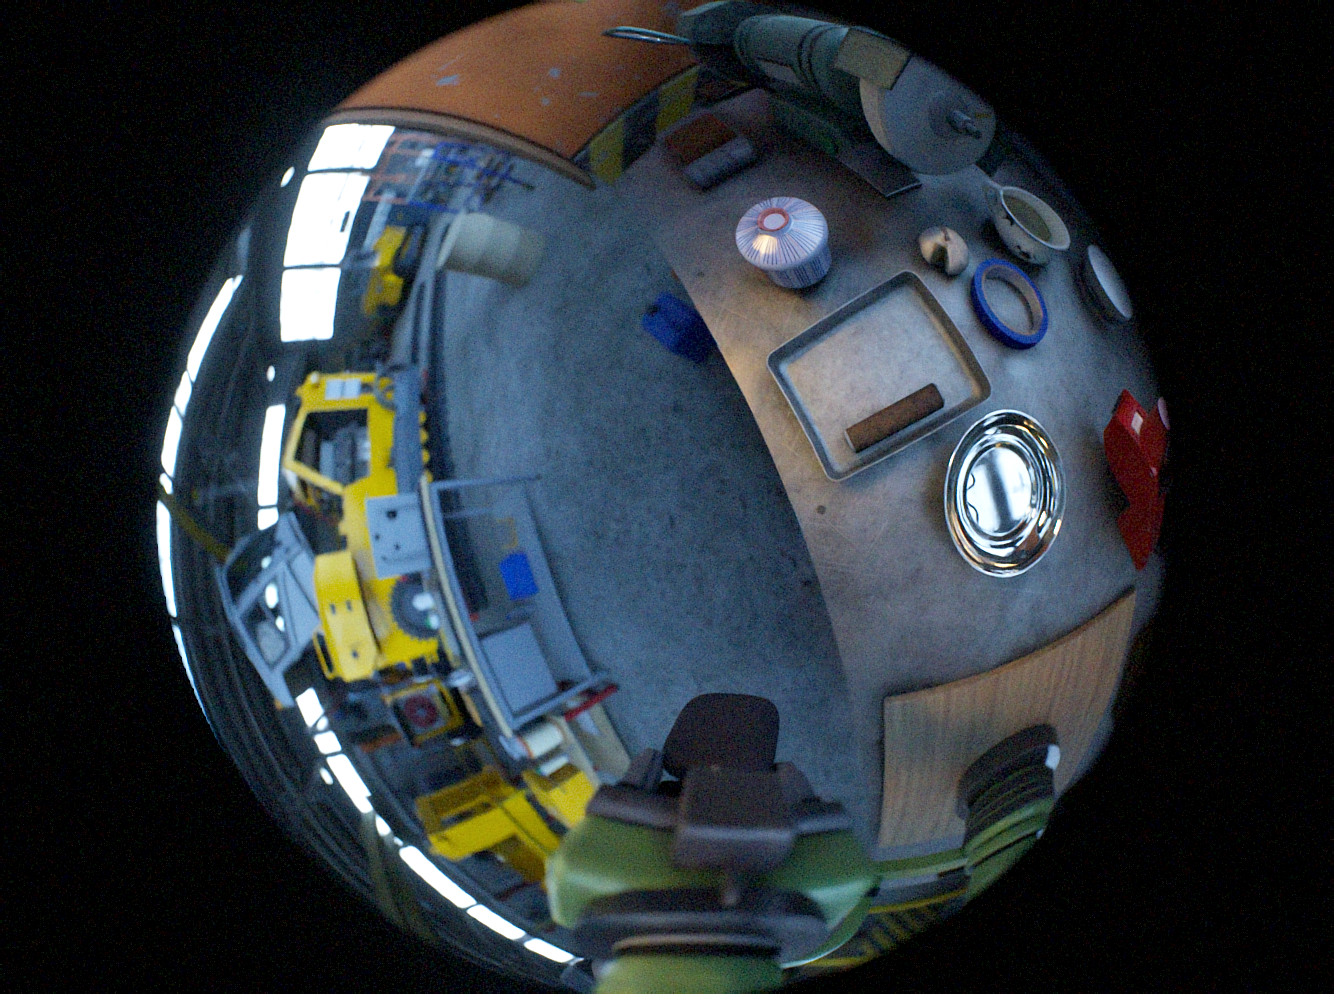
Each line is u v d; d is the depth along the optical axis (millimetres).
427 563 1465
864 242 234
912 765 221
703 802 59
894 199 190
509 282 2136
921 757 215
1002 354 168
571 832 55
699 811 55
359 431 3168
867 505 287
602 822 62
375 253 5770
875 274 239
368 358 10983
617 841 53
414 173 5105
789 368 317
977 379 190
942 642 234
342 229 4905
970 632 213
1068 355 102
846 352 276
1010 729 135
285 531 1804
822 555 321
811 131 183
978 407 200
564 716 1610
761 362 339
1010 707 146
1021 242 83
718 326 364
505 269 1937
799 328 305
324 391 2528
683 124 285
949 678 223
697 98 321
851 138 144
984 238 134
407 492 3002
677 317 1103
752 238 240
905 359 239
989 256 140
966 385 202
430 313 4040
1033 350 139
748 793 63
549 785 1394
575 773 1521
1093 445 95
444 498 3414
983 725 167
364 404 3085
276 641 1594
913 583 259
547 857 2236
